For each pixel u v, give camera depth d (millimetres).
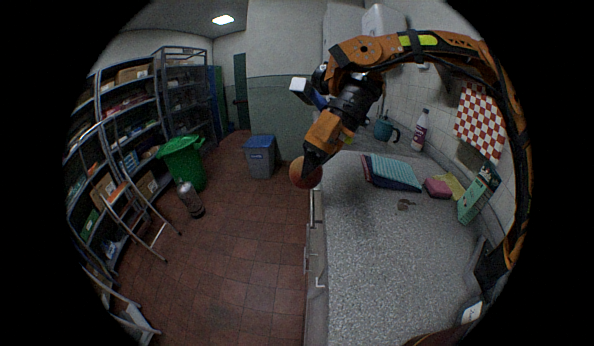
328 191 329
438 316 64
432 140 518
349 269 182
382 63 129
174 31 842
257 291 780
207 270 851
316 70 214
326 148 178
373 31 462
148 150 1269
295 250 1078
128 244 750
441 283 115
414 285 135
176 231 1041
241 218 1326
